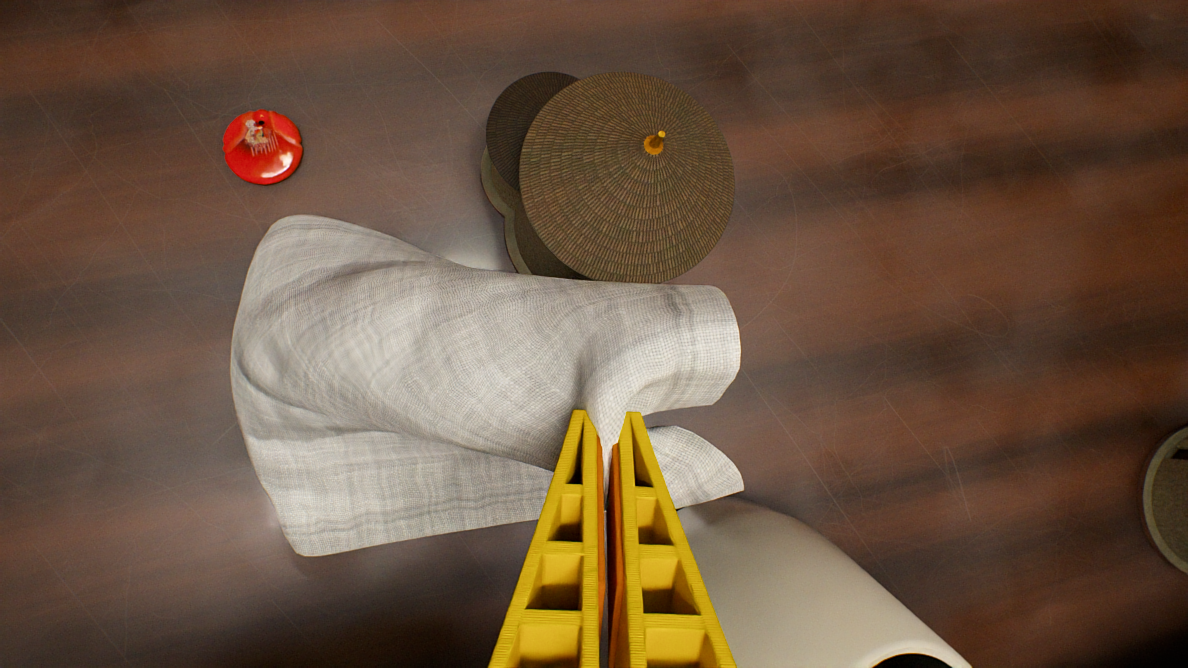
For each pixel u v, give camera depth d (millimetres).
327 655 273
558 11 305
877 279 316
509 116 251
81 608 263
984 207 326
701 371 145
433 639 279
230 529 272
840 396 309
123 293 273
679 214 218
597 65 305
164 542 268
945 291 320
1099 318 329
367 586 277
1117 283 332
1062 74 336
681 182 214
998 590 313
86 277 271
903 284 317
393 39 294
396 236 288
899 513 309
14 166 271
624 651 111
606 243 219
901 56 325
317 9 291
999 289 324
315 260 249
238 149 278
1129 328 331
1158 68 344
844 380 310
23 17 275
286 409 241
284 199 283
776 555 225
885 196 319
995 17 334
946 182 324
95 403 269
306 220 276
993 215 326
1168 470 319
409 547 280
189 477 271
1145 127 340
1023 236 327
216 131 282
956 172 325
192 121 281
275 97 286
